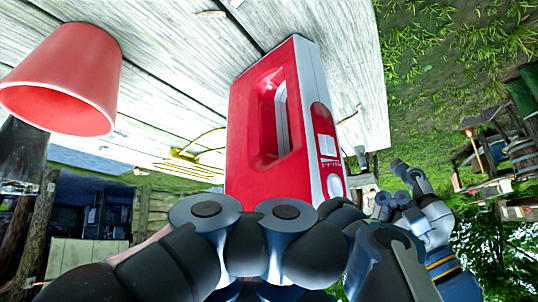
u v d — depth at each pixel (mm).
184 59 243
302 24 210
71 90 139
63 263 2076
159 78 277
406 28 981
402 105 1757
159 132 414
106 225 3929
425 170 4416
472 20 906
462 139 2498
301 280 54
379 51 249
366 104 367
